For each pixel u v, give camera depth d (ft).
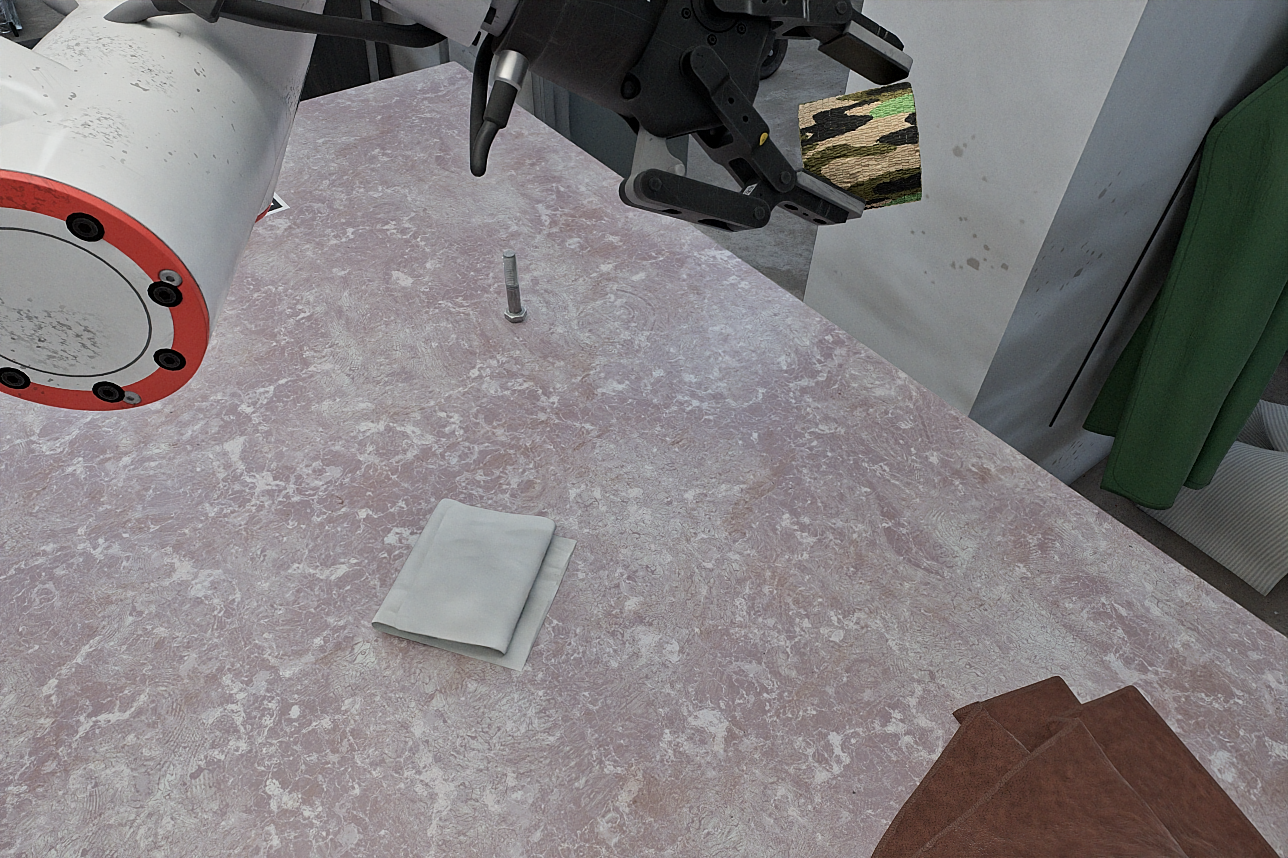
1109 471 4.337
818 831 1.577
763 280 2.787
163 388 0.827
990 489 2.179
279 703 1.721
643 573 1.968
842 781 1.643
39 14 10.646
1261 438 5.501
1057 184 2.764
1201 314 3.630
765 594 1.937
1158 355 3.851
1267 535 4.889
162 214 0.738
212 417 2.278
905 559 2.017
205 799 1.586
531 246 2.886
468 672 1.781
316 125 3.445
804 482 2.177
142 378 0.815
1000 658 1.840
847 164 1.213
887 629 1.882
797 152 8.707
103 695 1.722
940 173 3.114
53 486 2.097
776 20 1.103
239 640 1.817
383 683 1.758
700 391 2.405
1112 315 3.907
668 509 2.102
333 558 1.972
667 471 2.190
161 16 0.902
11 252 0.704
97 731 1.670
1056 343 3.649
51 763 1.624
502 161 3.284
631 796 1.612
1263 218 3.269
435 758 1.652
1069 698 1.771
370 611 1.876
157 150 0.771
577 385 2.408
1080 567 2.015
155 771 1.619
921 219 3.274
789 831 1.576
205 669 1.768
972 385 3.420
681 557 2.002
